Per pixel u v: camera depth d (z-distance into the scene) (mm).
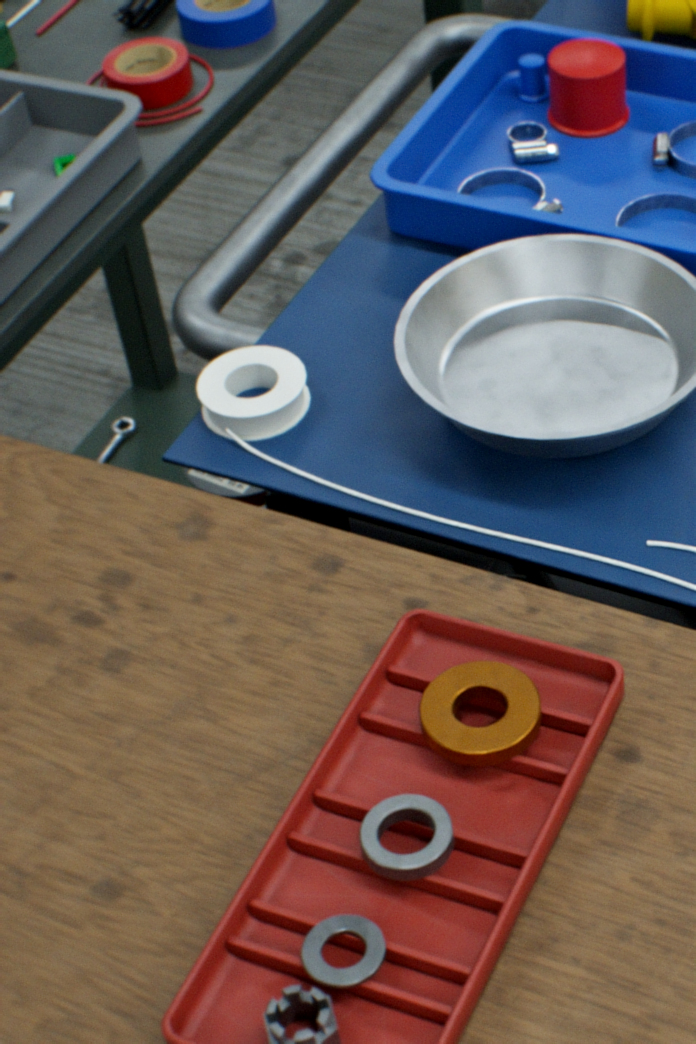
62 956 637
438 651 721
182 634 735
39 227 969
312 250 2398
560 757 686
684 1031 614
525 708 682
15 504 787
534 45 1068
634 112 1056
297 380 889
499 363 892
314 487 862
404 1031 612
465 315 909
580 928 641
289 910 635
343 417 894
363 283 962
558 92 1027
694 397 897
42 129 1061
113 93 1028
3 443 813
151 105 1077
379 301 952
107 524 777
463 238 972
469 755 670
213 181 2509
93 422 2188
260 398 881
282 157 2543
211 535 771
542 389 878
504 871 653
